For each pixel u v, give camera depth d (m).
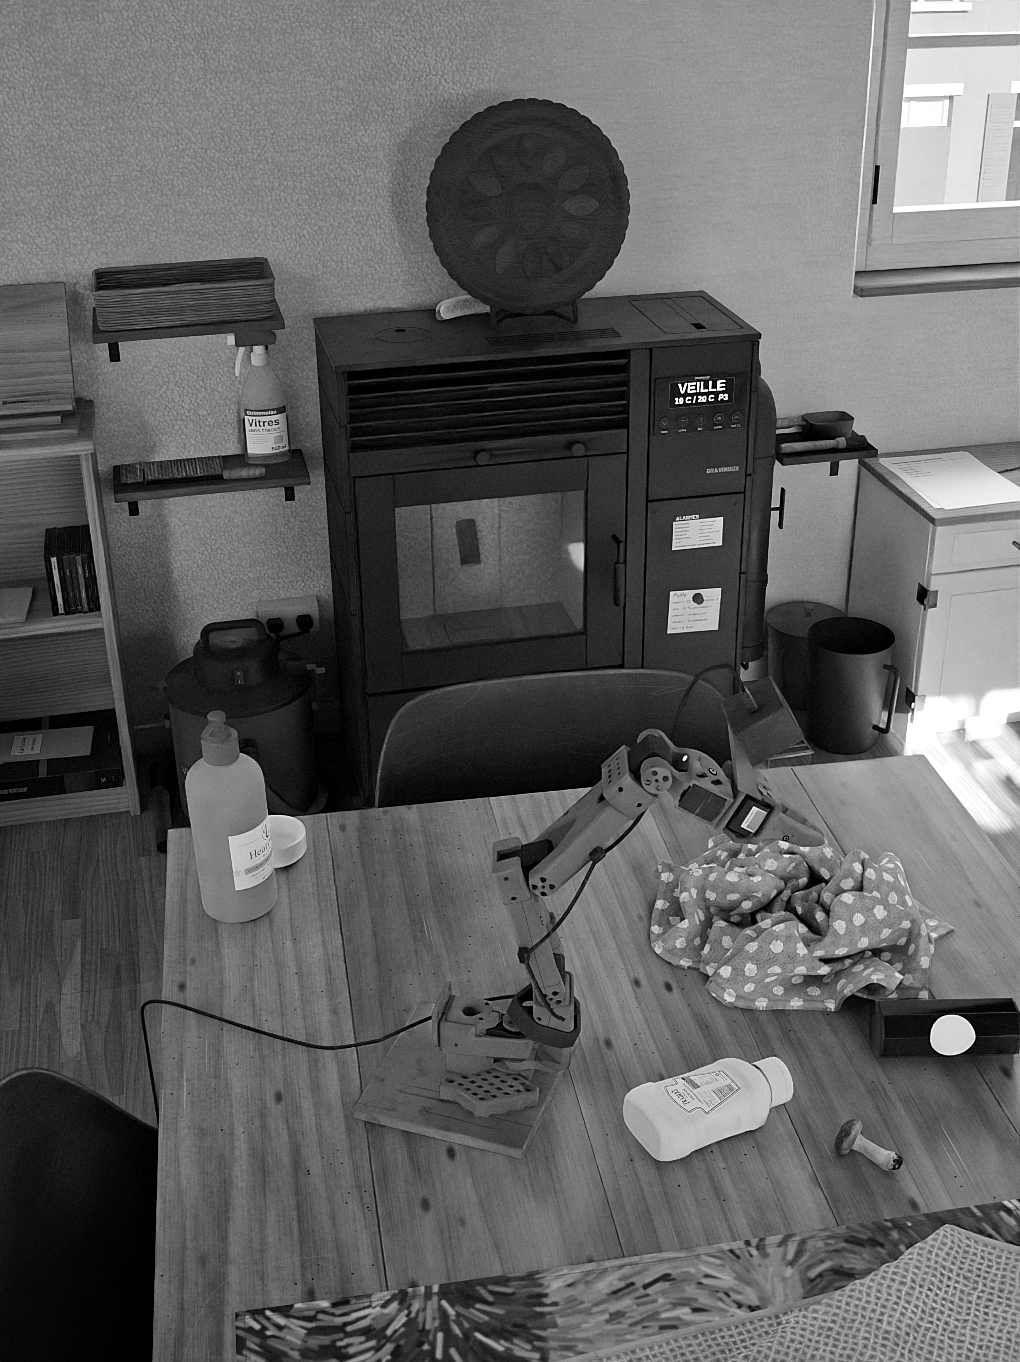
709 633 3.221
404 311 3.110
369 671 3.084
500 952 1.644
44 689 3.369
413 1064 1.479
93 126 2.916
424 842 1.824
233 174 3.011
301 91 2.971
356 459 2.888
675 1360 1.195
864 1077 1.473
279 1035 1.528
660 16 3.057
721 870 1.658
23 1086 1.451
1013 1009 1.476
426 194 3.110
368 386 3.151
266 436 3.170
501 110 2.856
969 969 1.610
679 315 3.065
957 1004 1.483
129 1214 1.565
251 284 2.920
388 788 2.032
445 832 1.842
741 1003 1.559
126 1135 1.546
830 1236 1.304
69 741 3.289
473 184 2.887
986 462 3.515
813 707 3.464
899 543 3.428
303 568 3.404
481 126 2.859
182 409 3.191
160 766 3.384
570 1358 1.198
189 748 3.160
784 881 1.685
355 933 1.675
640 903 1.717
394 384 2.953
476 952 1.645
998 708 3.499
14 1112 1.439
